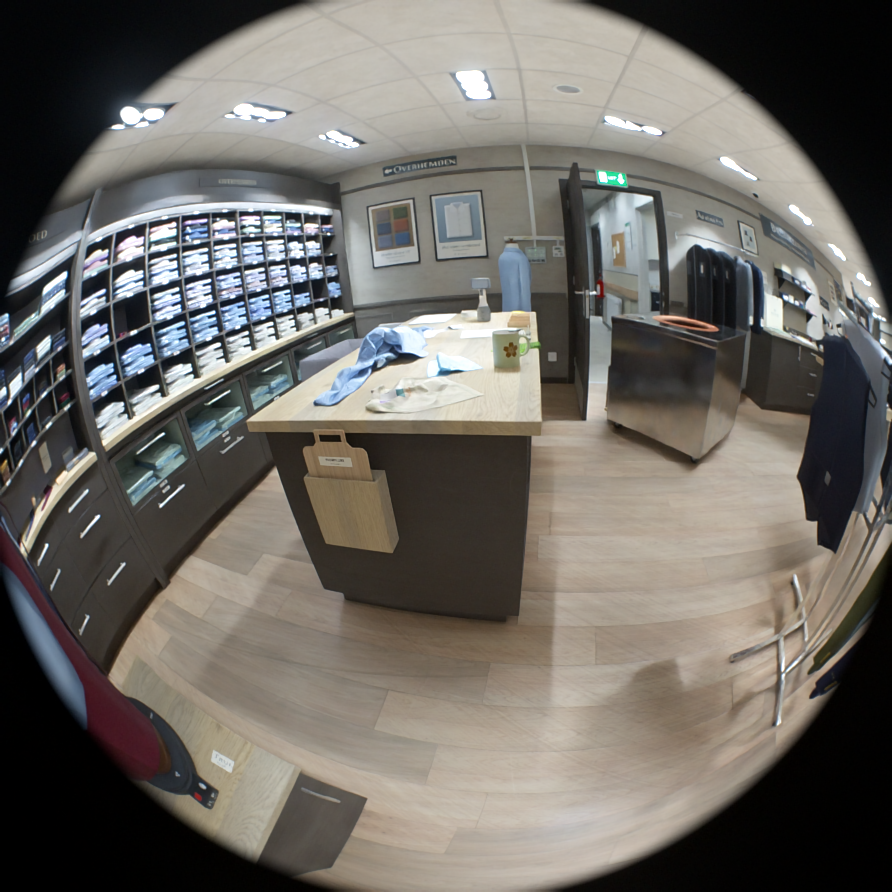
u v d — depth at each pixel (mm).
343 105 1486
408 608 1469
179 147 1002
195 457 1884
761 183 1268
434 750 886
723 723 597
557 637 1271
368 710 1042
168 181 1189
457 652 1270
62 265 531
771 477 1864
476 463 1016
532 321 2149
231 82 510
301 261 3035
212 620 1380
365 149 2580
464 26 491
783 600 983
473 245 3356
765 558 1288
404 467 1076
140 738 147
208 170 1518
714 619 1118
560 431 2840
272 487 2469
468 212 3197
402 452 1053
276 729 912
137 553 1357
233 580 1644
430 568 1255
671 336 1974
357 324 4024
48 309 534
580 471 2311
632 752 711
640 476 2172
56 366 875
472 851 393
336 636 1360
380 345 1490
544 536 1819
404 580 1319
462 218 3240
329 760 821
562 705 991
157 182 1085
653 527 1739
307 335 3035
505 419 903
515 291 2834
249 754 393
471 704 1054
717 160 1512
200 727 412
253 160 2025
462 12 305
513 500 1046
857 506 334
